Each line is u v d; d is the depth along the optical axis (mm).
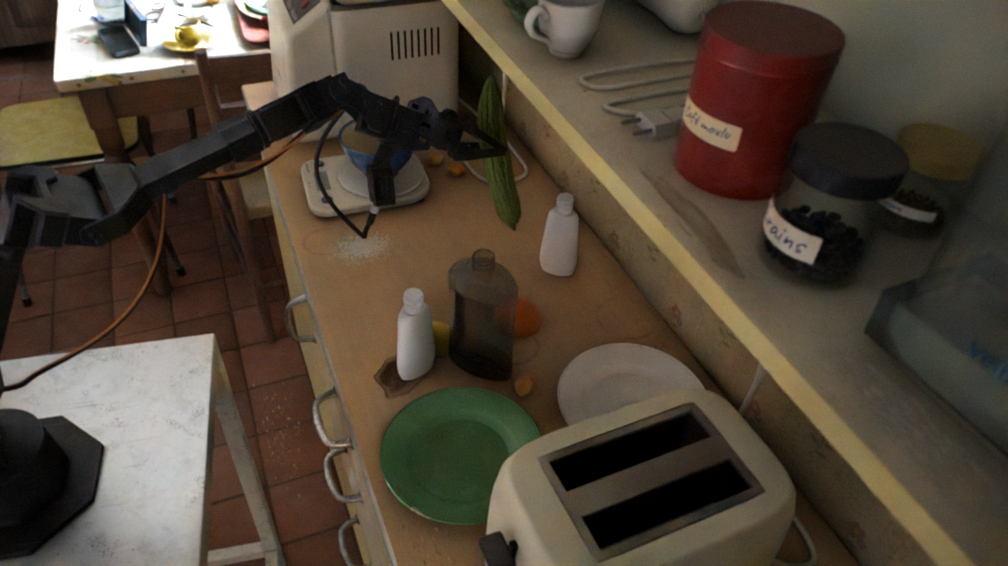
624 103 671
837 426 415
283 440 1911
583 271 1127
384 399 930
